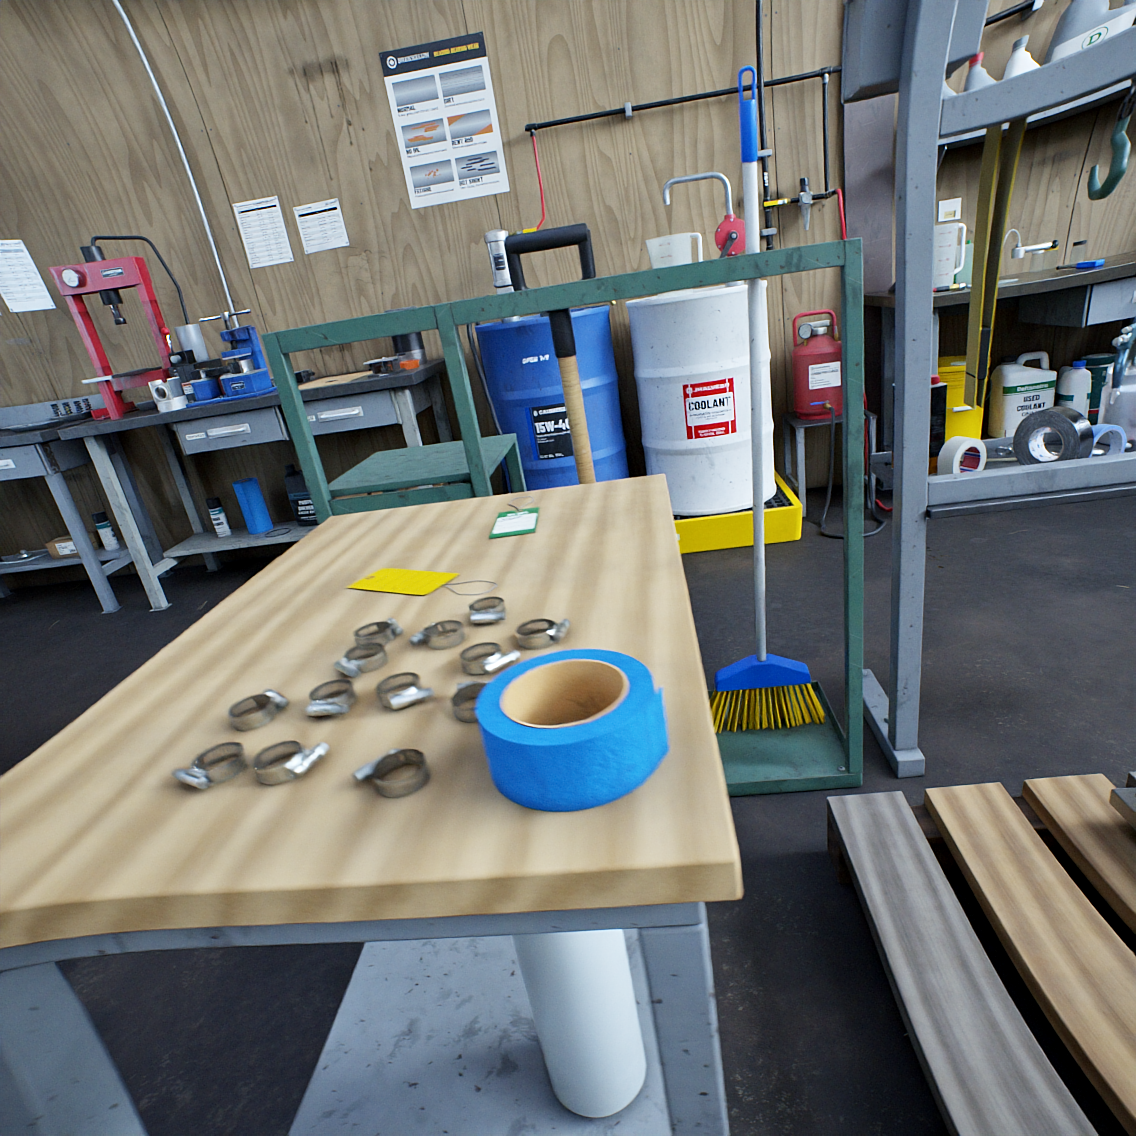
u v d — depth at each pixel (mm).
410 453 1666
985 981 986
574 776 402
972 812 1279
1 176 3286
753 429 1380
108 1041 1279
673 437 2948
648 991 436
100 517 3602
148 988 1362
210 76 3060
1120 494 1326
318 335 1267
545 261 3265
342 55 2992
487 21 2912
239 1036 1236
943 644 2078
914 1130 962
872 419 3072
